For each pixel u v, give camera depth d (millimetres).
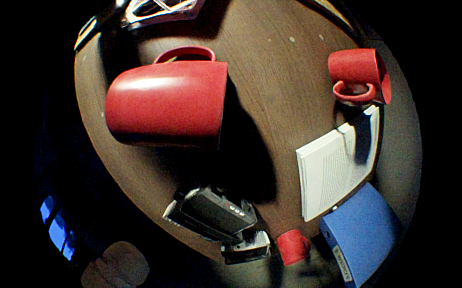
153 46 92
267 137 161
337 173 173
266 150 170
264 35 96
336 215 260
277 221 258
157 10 55
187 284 956
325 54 98
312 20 66
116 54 80
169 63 65
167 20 71
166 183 188
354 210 224
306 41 93
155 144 87
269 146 167
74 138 713
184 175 182
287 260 224
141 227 1508
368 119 122
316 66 112
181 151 164
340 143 144
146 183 187
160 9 54
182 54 103
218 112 67
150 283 935
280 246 277
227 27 91
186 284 957
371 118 120
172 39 92
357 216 201
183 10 56
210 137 78
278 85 129
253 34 96
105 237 1086
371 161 175
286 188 207
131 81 57
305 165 160
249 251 246
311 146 161
